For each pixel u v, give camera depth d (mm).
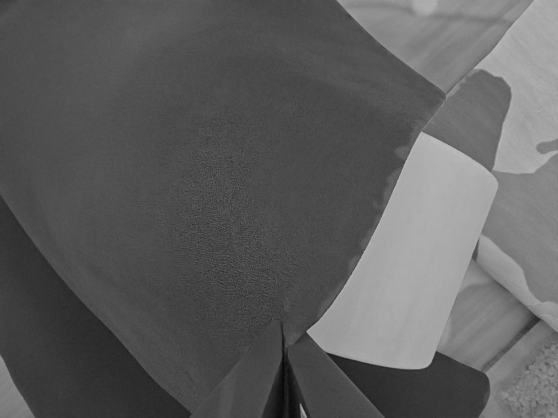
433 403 234
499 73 236
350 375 232
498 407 242
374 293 140
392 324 145
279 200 127
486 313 246
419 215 142
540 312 229
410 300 147
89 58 177
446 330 245
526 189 239
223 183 132
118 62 160
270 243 127
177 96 140
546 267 226
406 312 147
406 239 142
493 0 242
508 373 242
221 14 150
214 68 138
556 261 226
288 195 127
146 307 143
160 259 136
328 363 105
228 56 138
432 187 143
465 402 234
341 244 119
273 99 132
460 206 150
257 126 131
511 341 245
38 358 214
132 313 150
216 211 132
